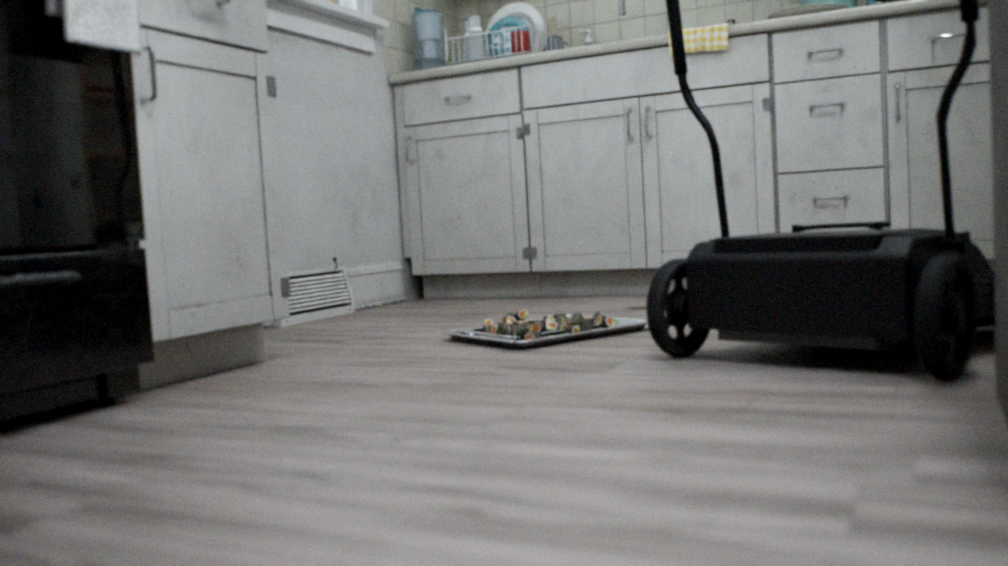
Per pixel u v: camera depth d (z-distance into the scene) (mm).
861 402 1278
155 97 1620
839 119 2787
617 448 1105
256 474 1075
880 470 947
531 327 2102
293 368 1920
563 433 1199
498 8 3942
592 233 3193
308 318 2919
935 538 744
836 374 1502
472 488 971
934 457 981
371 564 764
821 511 831
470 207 3402
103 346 1494
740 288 1625
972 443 1027
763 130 2893
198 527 886
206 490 1017
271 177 1960
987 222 2631
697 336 1814
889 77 2711
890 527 777
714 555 740
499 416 1328
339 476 1047
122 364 1529
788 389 1402
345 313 3105
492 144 3337
